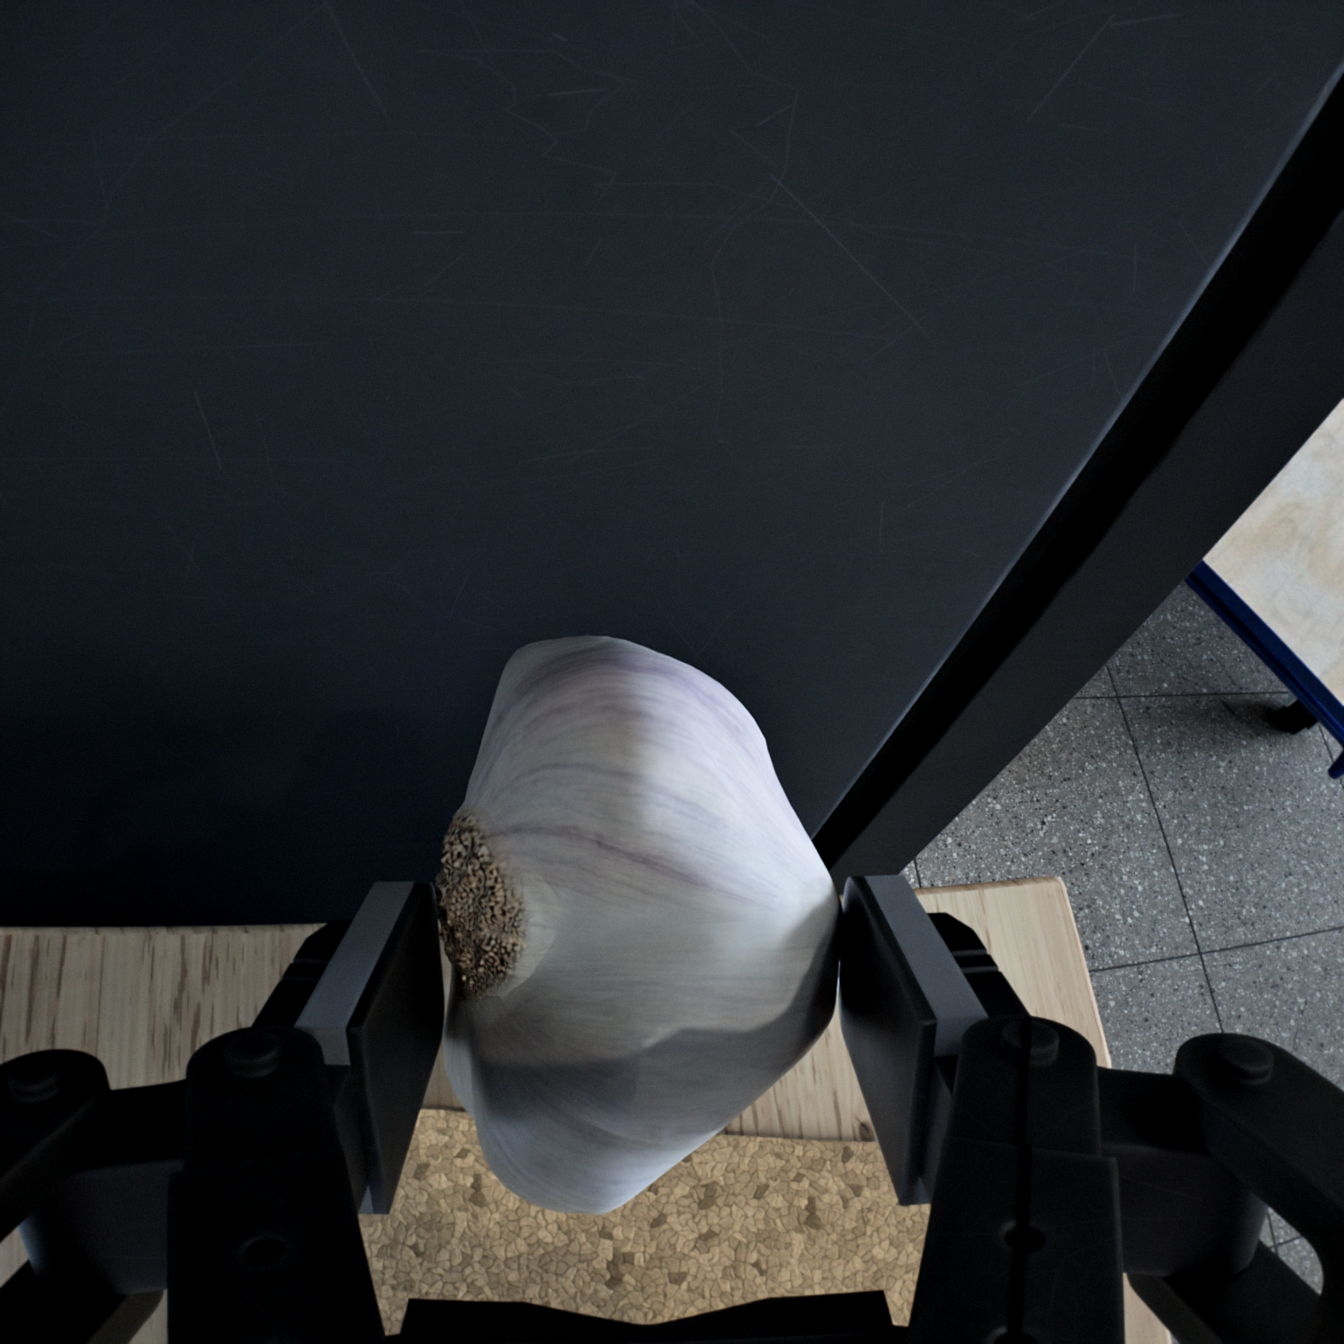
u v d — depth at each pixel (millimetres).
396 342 189
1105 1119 83
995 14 143
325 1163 64
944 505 254
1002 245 185
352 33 135
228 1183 61
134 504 215
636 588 270
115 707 286
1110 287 196
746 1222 219
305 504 224
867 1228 222
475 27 137
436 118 150
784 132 160
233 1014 225
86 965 223
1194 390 233
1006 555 277
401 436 211
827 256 184
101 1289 76
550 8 136
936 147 165
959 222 179
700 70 148
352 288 176
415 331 187
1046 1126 75
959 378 216
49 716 285
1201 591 1438
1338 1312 61
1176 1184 78
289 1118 76
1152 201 177
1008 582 308
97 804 339
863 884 123
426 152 155
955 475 245
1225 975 1303
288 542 235
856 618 296
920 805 432
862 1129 238
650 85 150
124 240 158
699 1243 215
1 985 216
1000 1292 53
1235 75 153
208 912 445
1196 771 1465
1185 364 235
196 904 435
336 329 184
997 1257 56
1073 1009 263
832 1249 218
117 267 162
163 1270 78
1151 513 267
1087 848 1365
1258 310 208
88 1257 75
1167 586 301
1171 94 156
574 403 210
